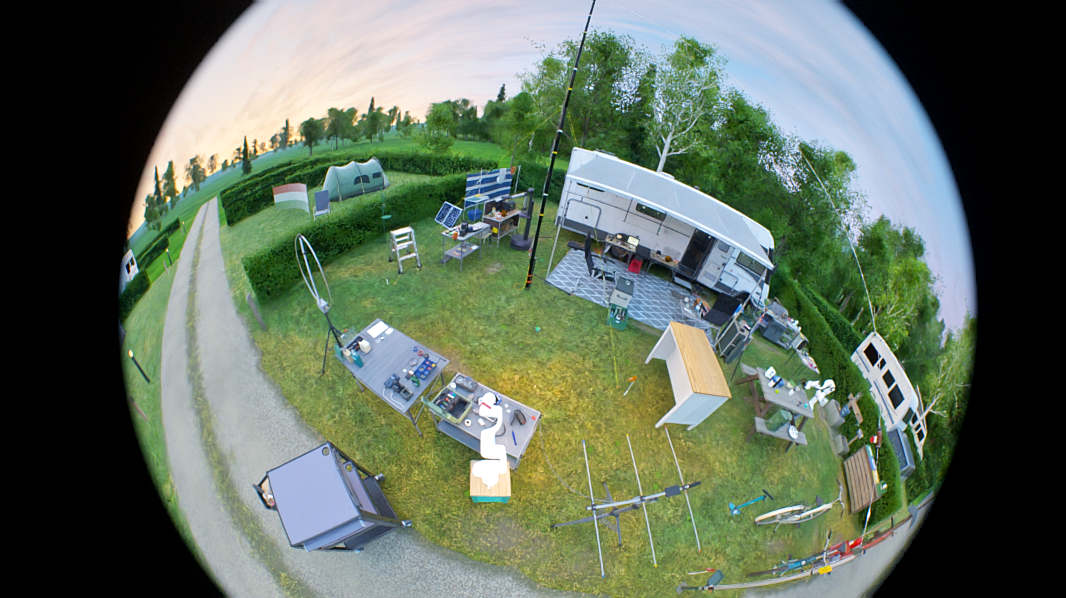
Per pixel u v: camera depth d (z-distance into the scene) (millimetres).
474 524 1709
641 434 2825
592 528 1857
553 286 5014
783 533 1480
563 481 2235
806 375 4594
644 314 4950
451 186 6831
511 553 1554
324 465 960
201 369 1131
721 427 3037
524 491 2082
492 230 5527
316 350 2567
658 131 10363
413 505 1679
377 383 1878
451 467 2095
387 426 2215
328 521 707
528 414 2172
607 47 7617
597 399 3145
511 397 2917
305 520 622
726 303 4013
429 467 2033
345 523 755
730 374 4036
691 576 1341
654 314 5035
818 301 7325
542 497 2063
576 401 3061
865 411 2261
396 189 5291
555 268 5615
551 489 2146
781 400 2661
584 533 1803
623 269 6402
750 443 2812
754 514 1859
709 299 6045
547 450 2487
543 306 4450
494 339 3597
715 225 3583
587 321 4381
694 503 2096
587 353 3776
